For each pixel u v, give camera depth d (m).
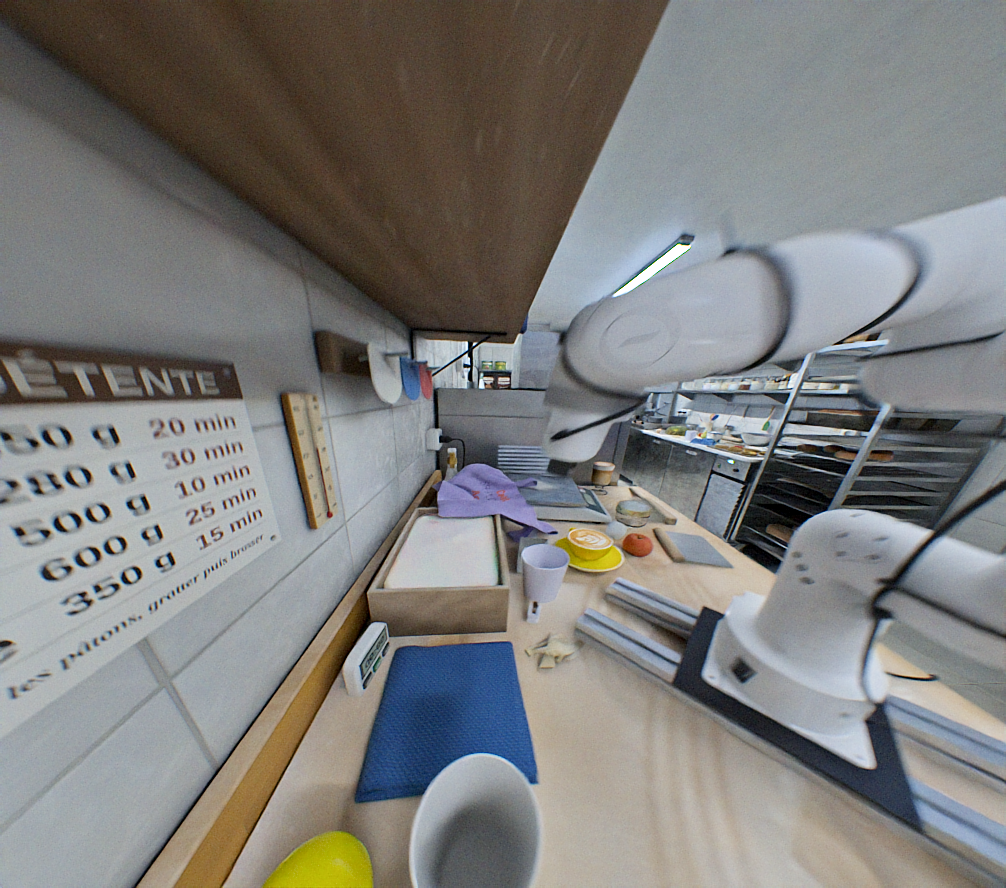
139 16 0.117
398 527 0.642
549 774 0.279
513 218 0.244
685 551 0.681
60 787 0.147
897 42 0.743
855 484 1.600
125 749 0.173
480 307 0.509
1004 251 0.162
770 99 0.896
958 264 0.166
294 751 0.290
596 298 2.811
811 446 1.617
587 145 0.169
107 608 0.157
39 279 0.134
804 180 1.216
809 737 0.284
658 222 1.548
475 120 0.156
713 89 0.873
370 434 0.509
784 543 1.869
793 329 0.153
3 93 0.122
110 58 0.133
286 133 0.169
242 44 0.125
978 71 0.800
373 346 0.366
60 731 0.146
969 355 0.179
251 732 0.257
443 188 0.210
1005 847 0.226
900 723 0.310
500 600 0.416
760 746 0.303
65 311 0.142
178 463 0.190
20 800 0.134
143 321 0.174
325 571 0.383
